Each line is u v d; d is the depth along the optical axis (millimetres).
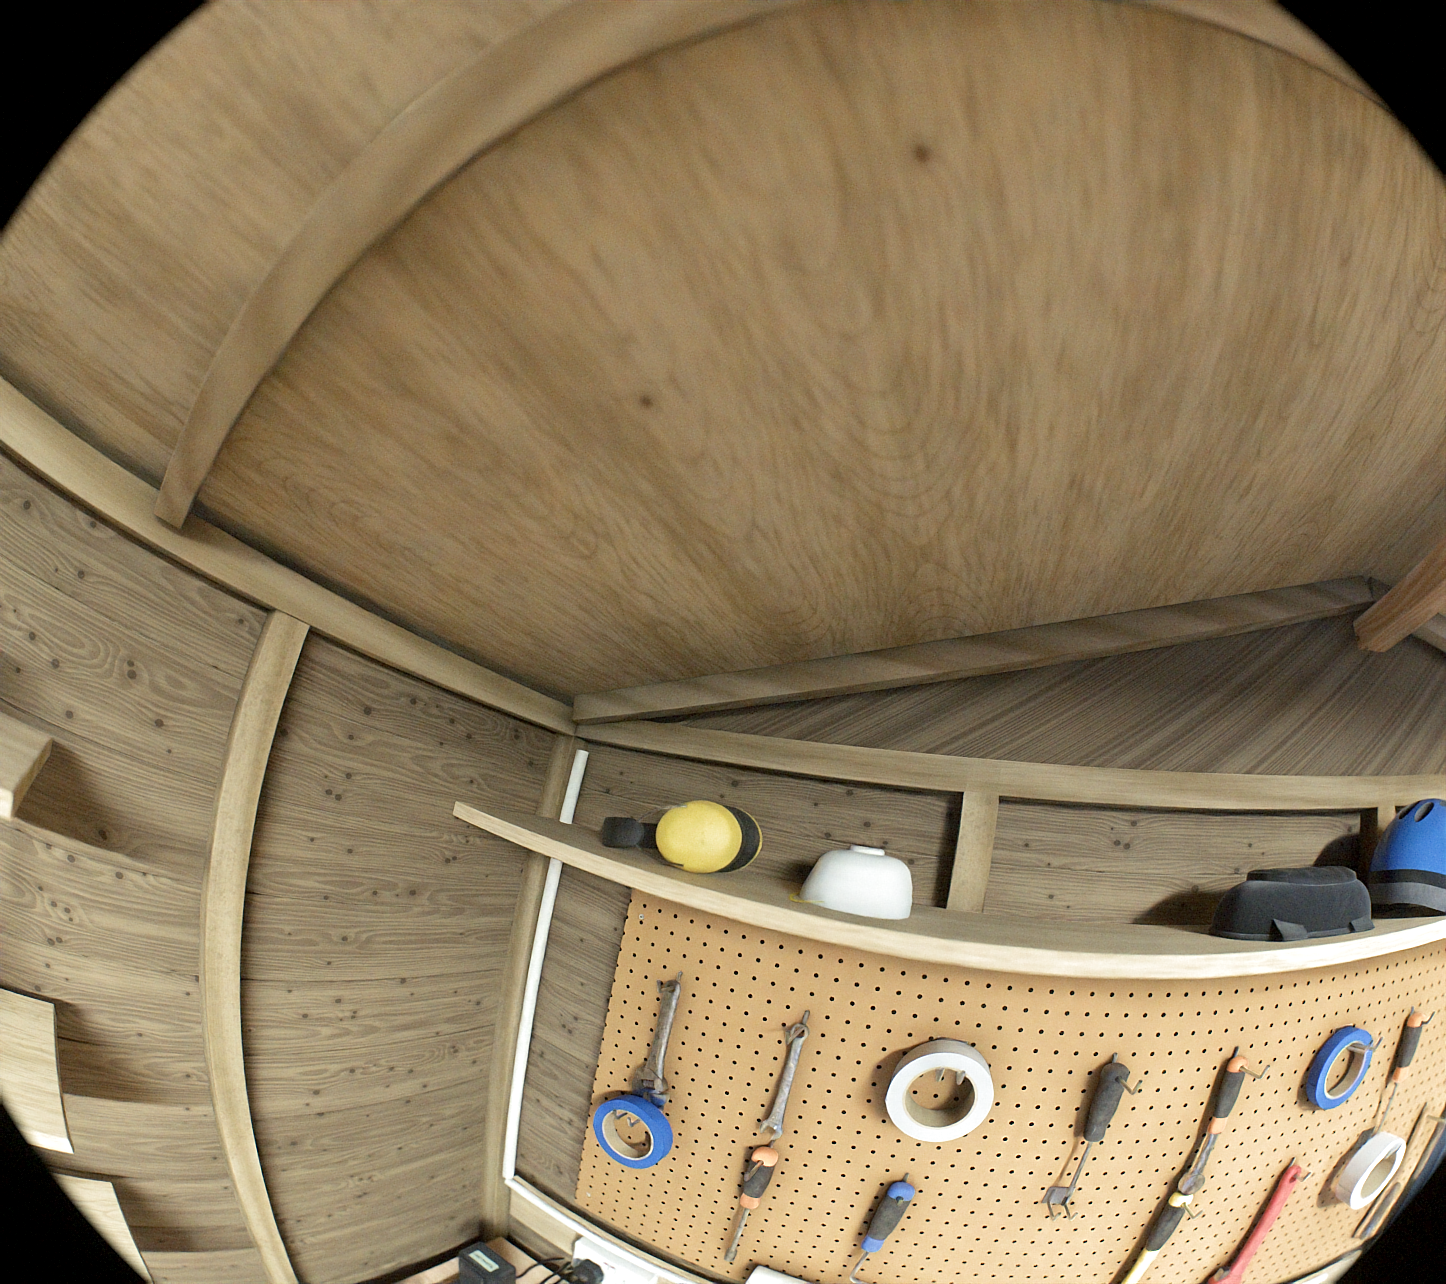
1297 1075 205
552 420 288
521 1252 454
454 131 89
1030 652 556
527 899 743
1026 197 141
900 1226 342
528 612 536
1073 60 65
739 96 114
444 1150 509
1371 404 147
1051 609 525
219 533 305
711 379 266
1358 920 184
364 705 517
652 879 444
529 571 457
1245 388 200
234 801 329
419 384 244
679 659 667
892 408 283
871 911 411
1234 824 431
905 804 628
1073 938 348
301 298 134
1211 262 133
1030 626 567
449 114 82
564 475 338
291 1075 329
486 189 141
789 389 273
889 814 631
